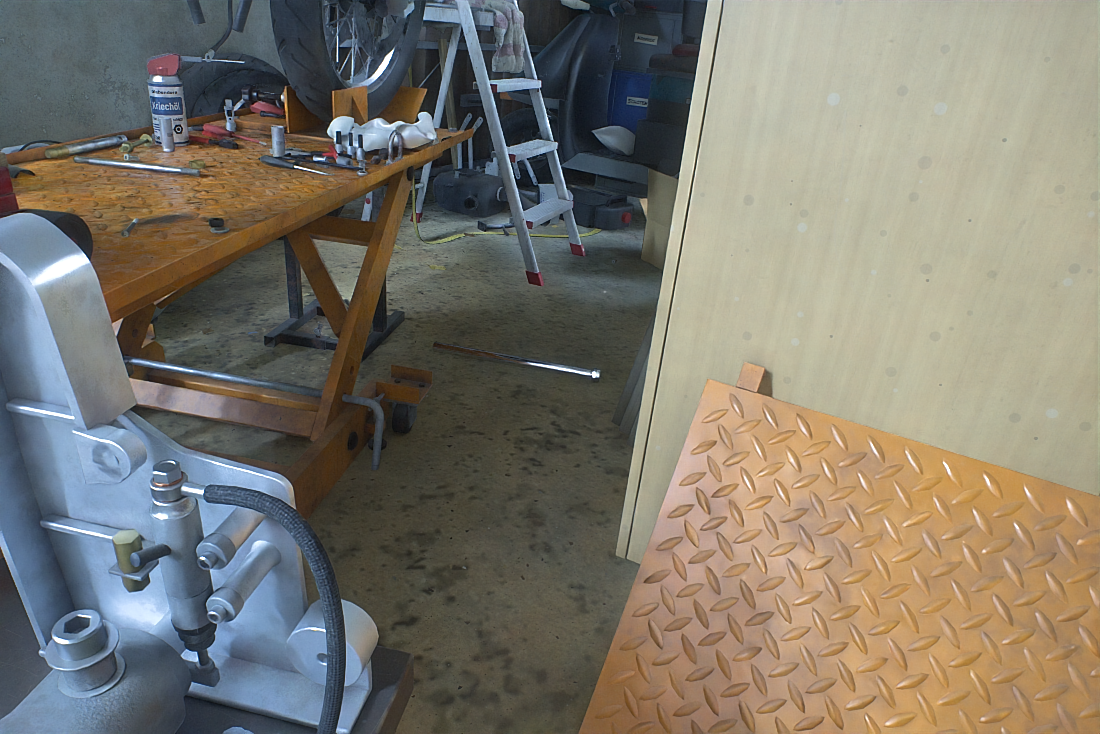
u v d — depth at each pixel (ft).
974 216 2.657
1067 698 2.520
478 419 5.437
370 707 1.588
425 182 9.785
